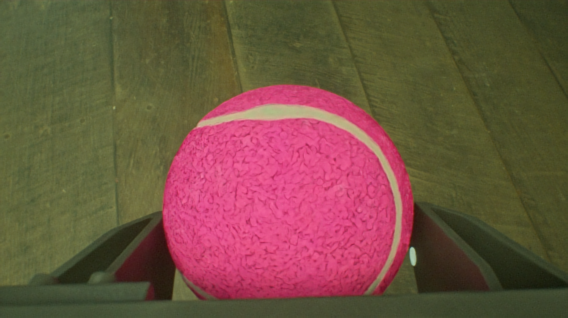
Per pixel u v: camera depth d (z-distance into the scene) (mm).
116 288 51
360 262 86
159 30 596
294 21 635
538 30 690
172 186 97
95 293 50
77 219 461
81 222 460
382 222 88
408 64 622
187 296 438
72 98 530
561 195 548
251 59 592
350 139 90
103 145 505
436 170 543
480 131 580
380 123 567
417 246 110
